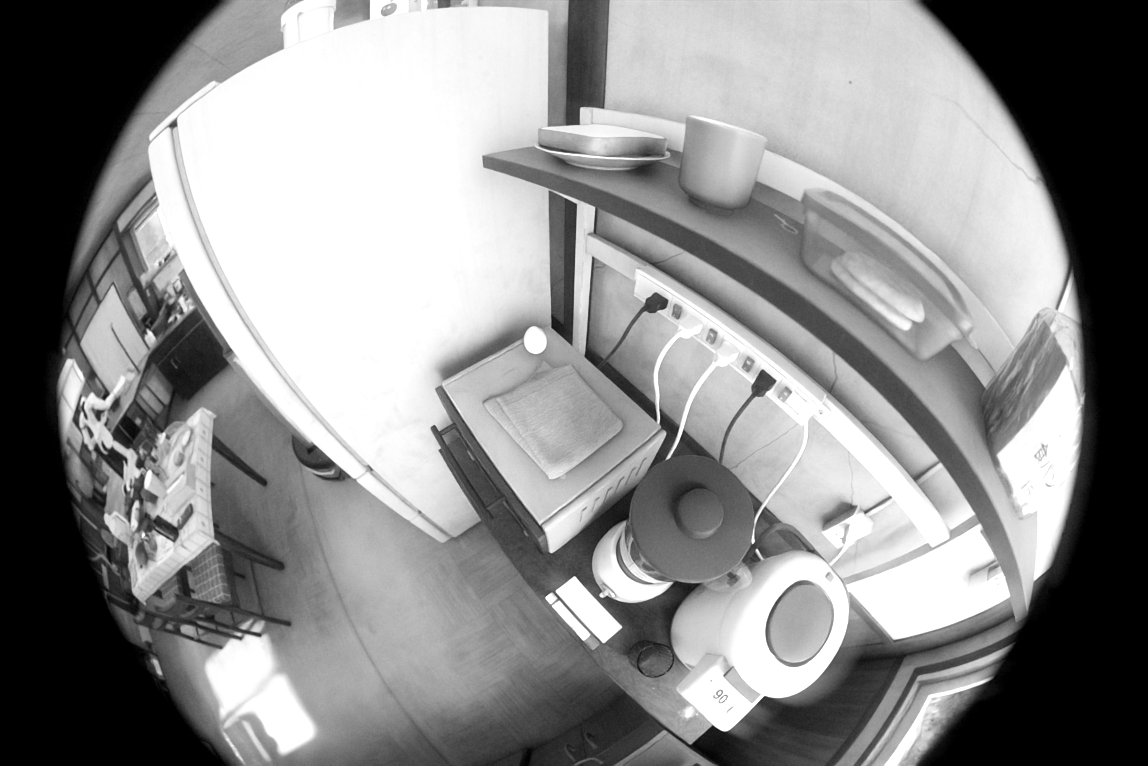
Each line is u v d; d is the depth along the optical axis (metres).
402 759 0.585
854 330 0.152
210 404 1.783
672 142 0.347
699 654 0.351
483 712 0.867
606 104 0.429
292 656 0.805
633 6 0.251
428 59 0.281
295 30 0.117
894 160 0.160
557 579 0.572
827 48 0.128
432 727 0.767
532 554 0.605
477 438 0.523
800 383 0.356
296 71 0.163
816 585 0.306
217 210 0.205
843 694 0.347
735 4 0.160
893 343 0.149
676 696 0.400
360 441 0.676
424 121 0.359
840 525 0.413
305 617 0.992
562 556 0.604
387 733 0.680
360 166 0.344
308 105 0.218
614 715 0.752
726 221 0.236
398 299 0.545
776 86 0.220
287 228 0.318
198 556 0.637
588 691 0.968
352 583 1.188
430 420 0.808
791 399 0.376
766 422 0.520
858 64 0.113
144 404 1.301
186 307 1.421
